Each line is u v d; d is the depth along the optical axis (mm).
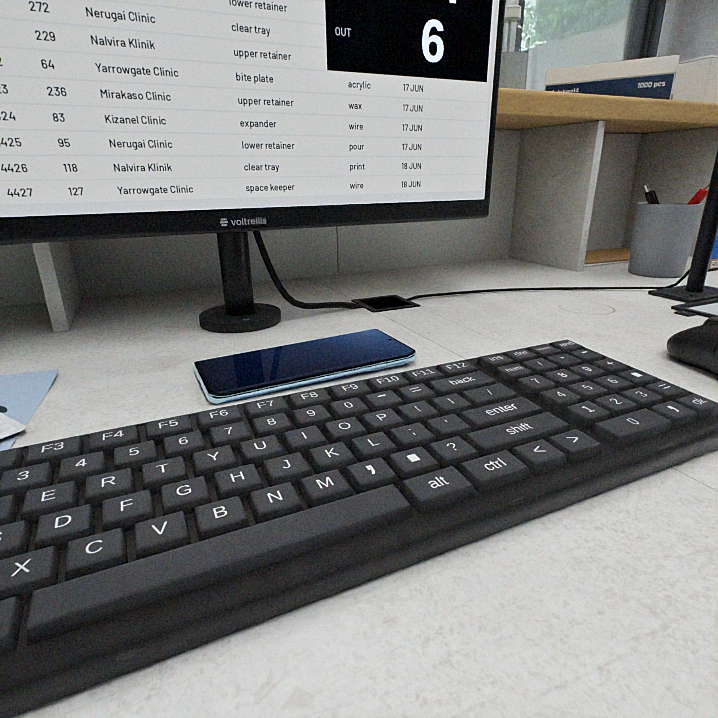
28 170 346
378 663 150
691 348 364
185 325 499
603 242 961
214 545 170
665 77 738
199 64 368
